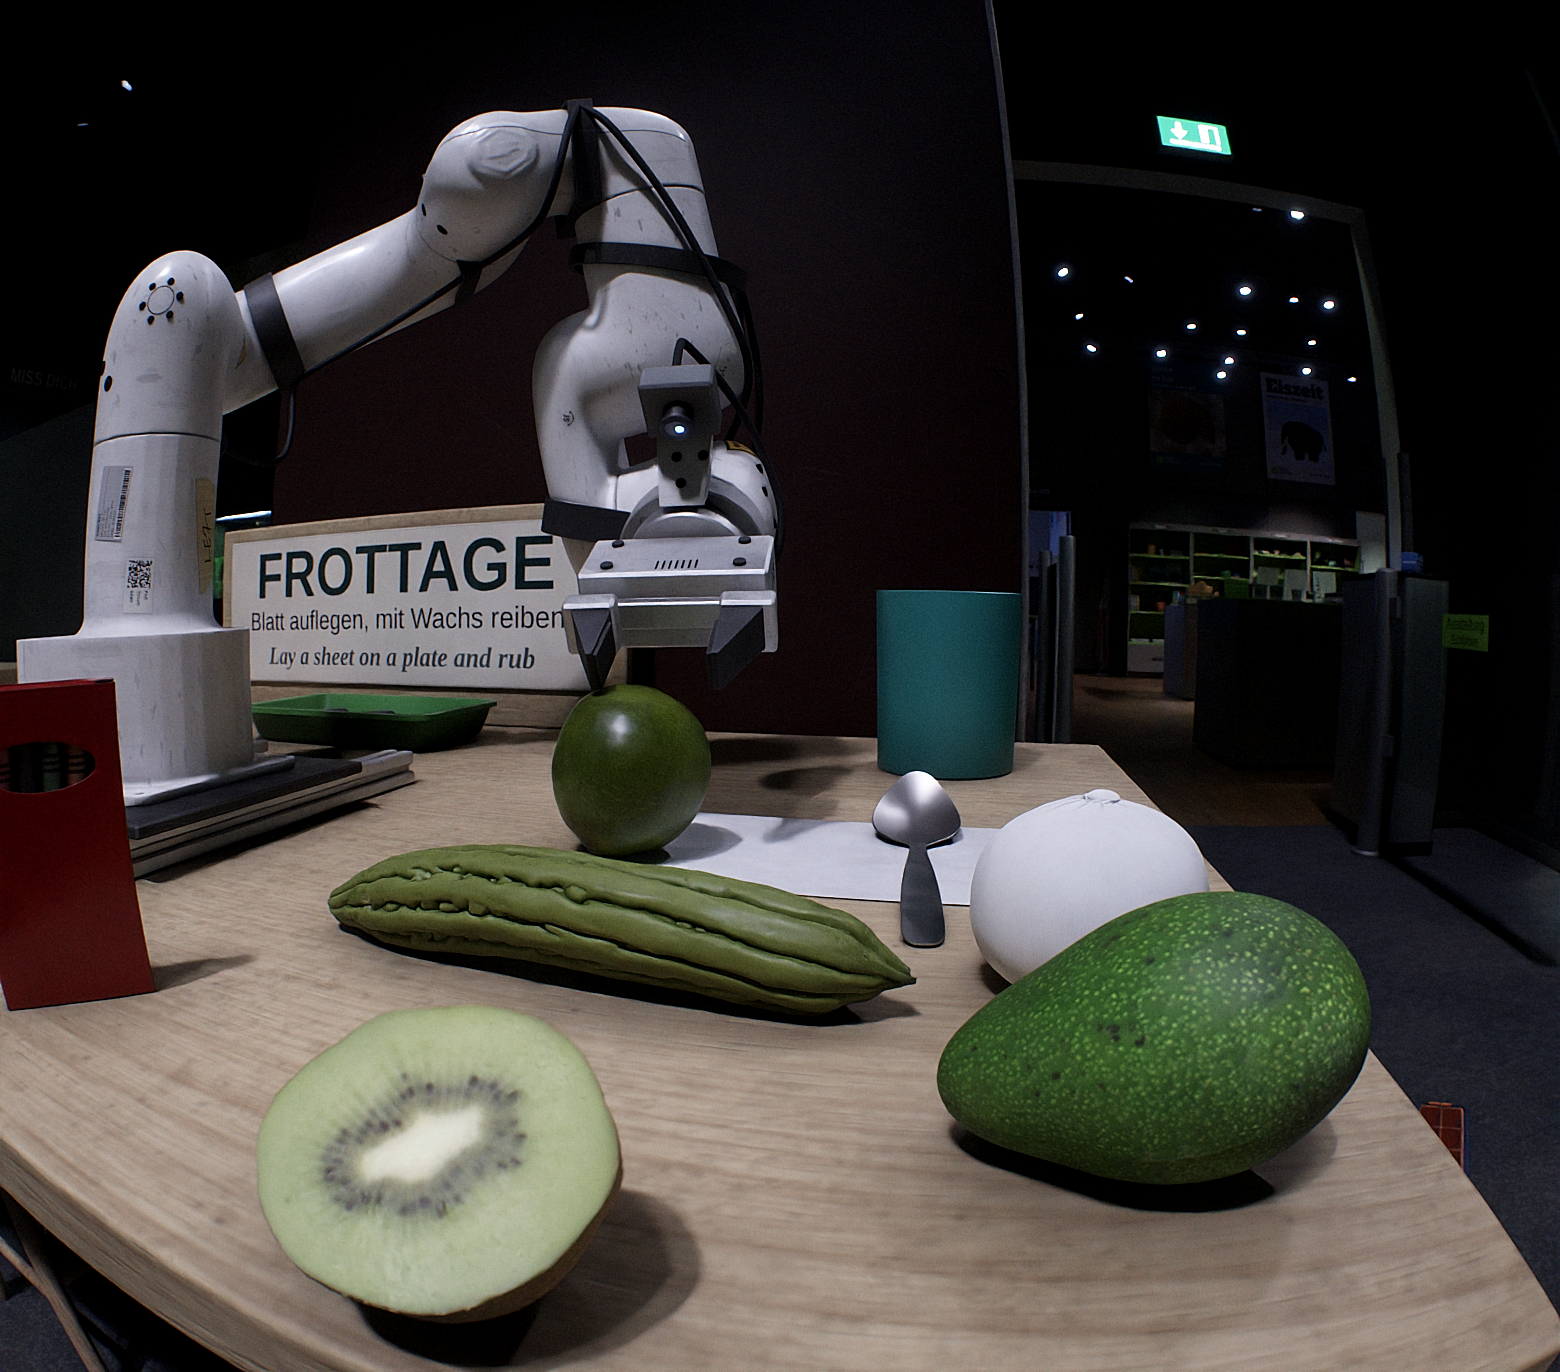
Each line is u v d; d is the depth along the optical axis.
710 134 0.783
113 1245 0.107
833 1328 0.117
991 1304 0.121
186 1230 0.113
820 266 0.779
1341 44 2.614
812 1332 0.116
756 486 0.493
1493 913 1.951
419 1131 0.114
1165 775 4.351
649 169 0.439
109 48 2.189
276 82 3.181
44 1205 0.114
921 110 0.743
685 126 0.786
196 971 0.230
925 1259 0.135
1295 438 10.656
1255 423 10.785
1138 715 6.966
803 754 0.694
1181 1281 0.119
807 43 0.754
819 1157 0.171
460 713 0.691
